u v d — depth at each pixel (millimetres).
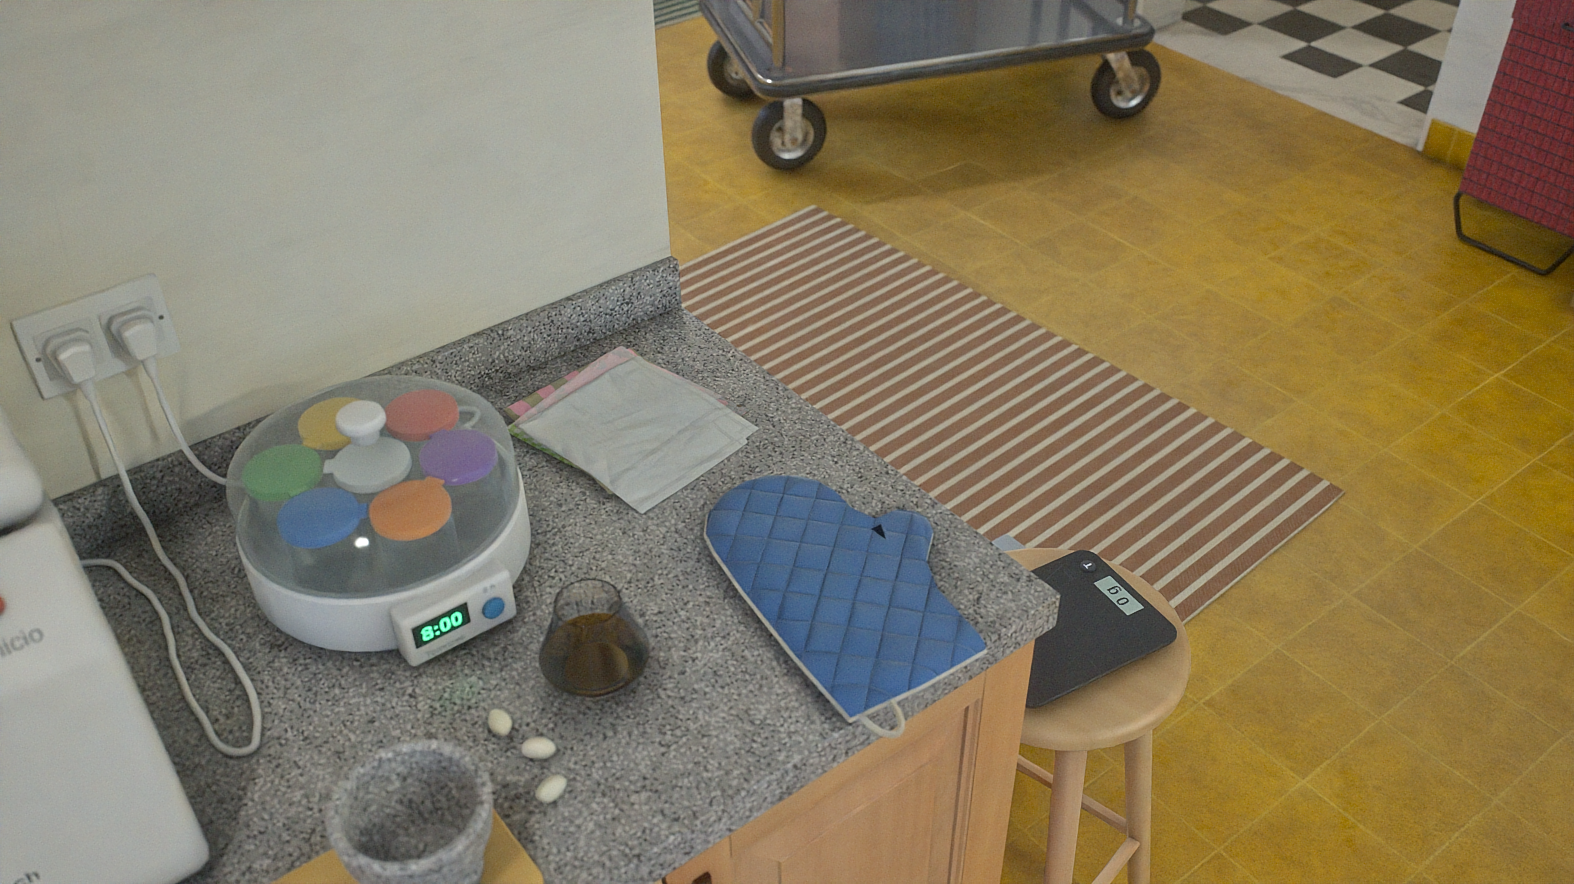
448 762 998
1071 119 3948
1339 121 3922
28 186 1117
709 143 3857
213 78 1165
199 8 1130
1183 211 3546
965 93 4084
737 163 3766
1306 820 2129
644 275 1543
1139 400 2932
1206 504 2679
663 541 1297
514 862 1015
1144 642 1577
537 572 1267
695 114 3995
